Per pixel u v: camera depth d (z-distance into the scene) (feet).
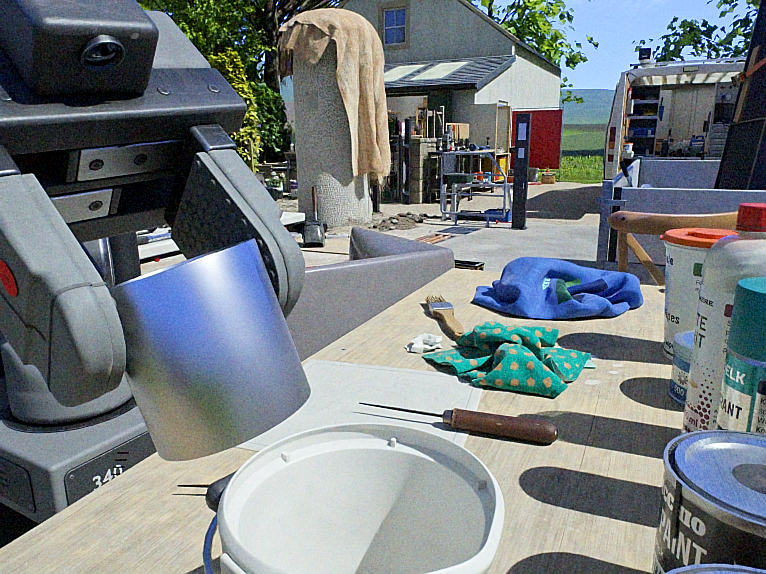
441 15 49.376
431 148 33.502
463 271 4.495
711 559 1.008
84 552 1.472
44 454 1.949
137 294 0.441
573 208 29.843
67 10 0.465
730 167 10.896
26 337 0.465
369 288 6.176
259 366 0.474
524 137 22.511
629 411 2.186
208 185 0.576
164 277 0.440
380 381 2.475
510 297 3.448
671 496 1.090
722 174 12.098
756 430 1.391
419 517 1.142
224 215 0.568
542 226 24.039
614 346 2.860
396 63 51.724
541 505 1.636
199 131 0.587
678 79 30.512
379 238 7.759
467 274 4.395
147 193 0.665
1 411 2.265
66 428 2.113
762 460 1.138
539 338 2.696
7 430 2.115
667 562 1.108
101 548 1.486
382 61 24.466
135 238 2.853
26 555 1.464
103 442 2.028
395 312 3.462
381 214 28.448
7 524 2.714
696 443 1.185
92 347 0.419
